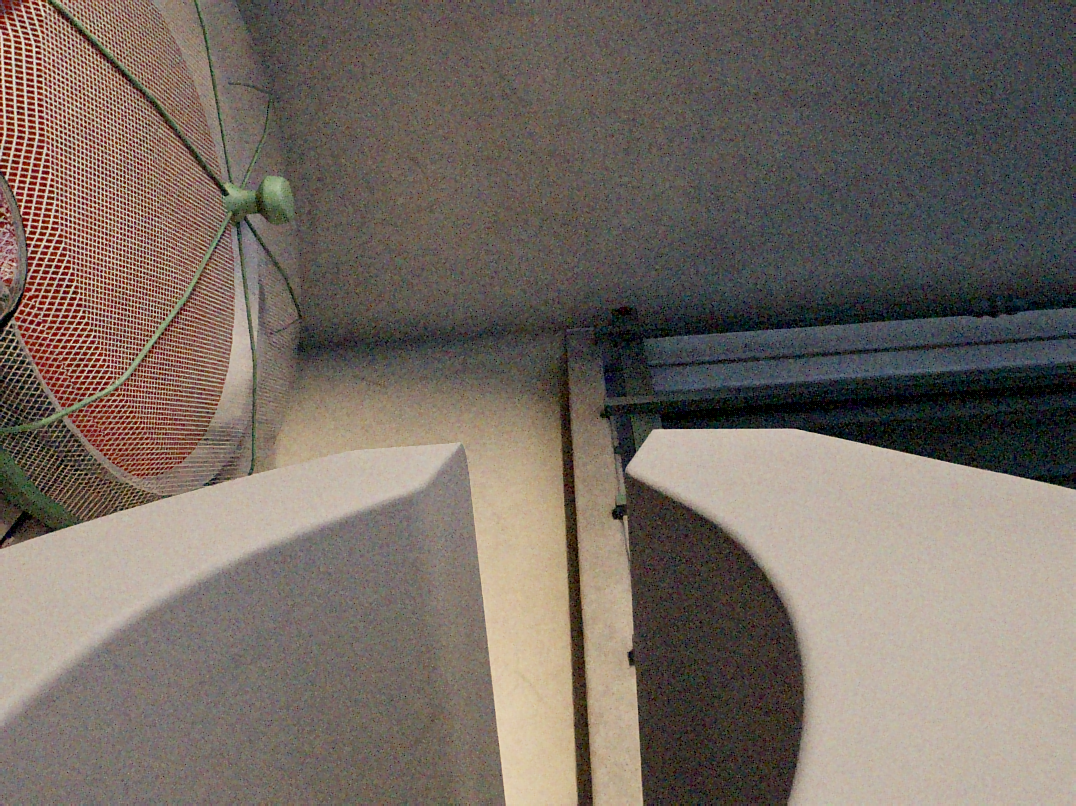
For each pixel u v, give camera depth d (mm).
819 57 852
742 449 70
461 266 958
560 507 729
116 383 462
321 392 919
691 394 763
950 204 934
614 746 483
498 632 615
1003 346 903
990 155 907
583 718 549
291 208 607
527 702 562
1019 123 890
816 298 989
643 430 742
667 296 983
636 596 64
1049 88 873
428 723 66
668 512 54
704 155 900
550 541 693
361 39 834
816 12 830
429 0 817
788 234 948
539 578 658
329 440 839
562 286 974
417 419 861
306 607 52
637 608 64
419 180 907
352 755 57
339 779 56
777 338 936
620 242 948
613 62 850
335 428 857
